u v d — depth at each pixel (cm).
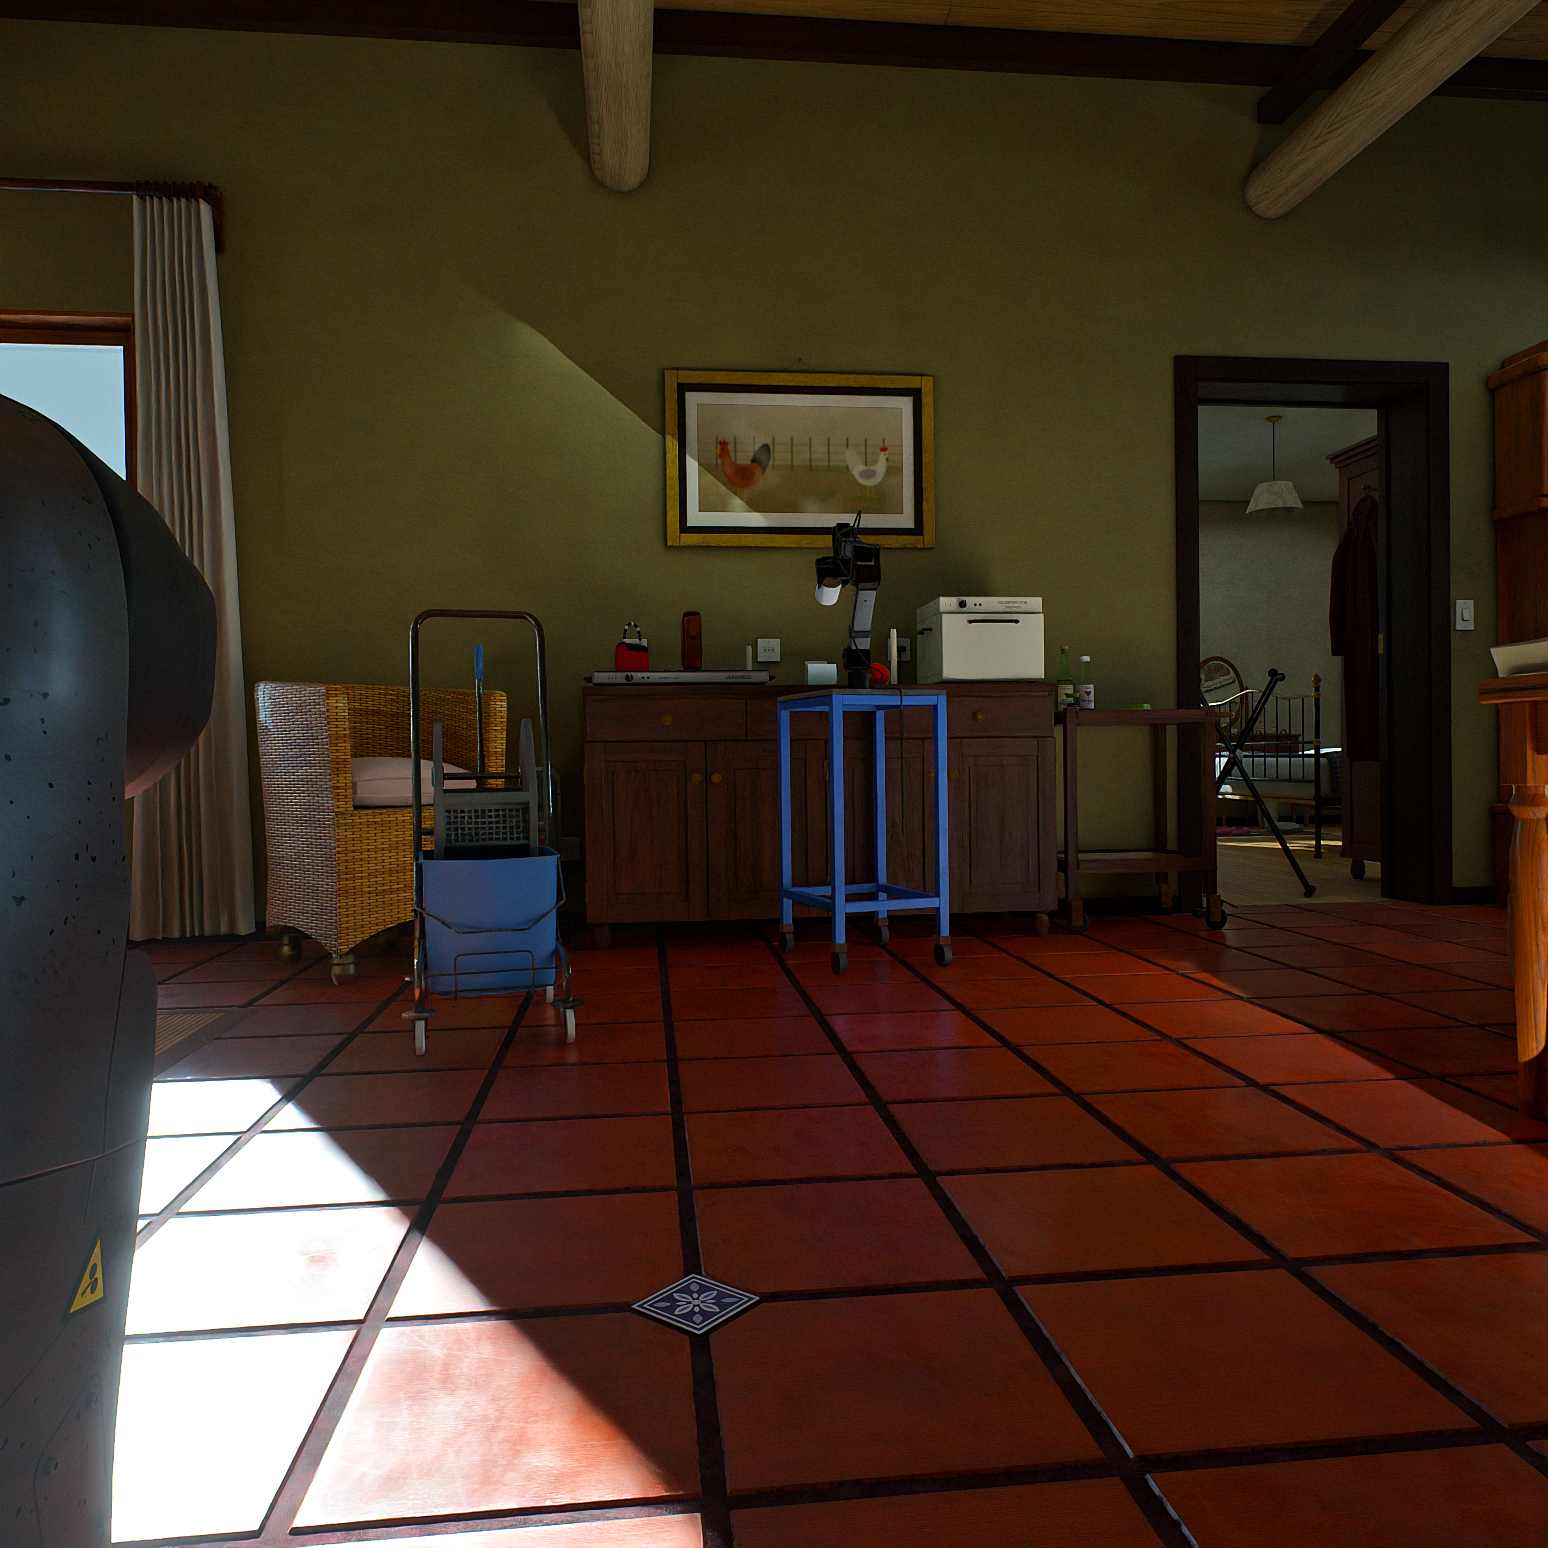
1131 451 445.7
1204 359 447.2
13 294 400.0
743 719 381.0
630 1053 246.4
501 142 418.0
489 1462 103.5
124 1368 120.5
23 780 22.2
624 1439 106.7
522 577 420.3
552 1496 98.6
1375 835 537.5
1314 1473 100.3
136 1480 101.6
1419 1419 108.2
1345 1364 118.0
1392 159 456.5
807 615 432.2
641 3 321.3
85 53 401.9
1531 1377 115.1
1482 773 463.4
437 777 271.4
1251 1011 278.0
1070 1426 107.8
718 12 408.9
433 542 416.7
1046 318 441.4
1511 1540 91.5
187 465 393.0
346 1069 236.7
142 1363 121.4
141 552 27.0
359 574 413.9
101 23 392.3
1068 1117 199.2
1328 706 976.9
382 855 334.8
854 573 342.5
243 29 396.4
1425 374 457.5
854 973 333.4
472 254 417.2
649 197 424.1
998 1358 120.1
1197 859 403.0
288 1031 270.9
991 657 393.3
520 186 418.9
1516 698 192.1
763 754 381.6
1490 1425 107.7
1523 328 463.5
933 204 436.0
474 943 254.4
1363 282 455.7
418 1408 112.3
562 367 421.2
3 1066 21.6
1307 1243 147.0
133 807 406.1
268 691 340.0
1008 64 422.5
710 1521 95.6
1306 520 973.1
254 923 404.5
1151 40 426.8
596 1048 251.1
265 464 409.9
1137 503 446.2
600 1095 215.9
